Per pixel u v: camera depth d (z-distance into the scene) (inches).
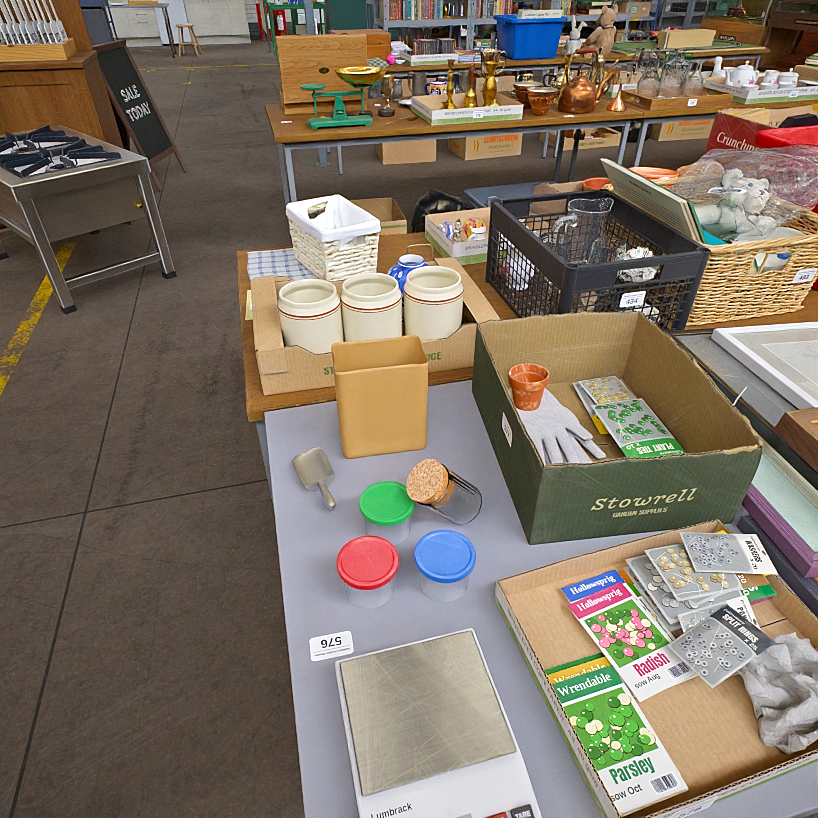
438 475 29.96
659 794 21.66
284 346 43.34
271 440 38.65
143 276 123.02
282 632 57.81
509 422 32.81
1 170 102.05
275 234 141.50
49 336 103.56
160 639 57.31
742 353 42.21
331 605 28.76
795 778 22.67
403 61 169.22
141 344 101.28
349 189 168.81
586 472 28.48
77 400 88.48
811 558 28.53
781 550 29.91
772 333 45.06
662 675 25.21
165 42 442.86
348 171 183.07
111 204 109.60
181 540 67.04
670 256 42.68
